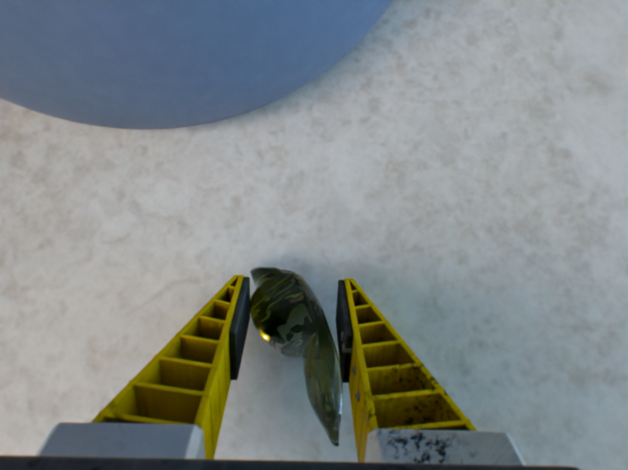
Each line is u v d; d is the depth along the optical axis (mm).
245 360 157
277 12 109
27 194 175
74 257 168
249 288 150
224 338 116
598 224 169
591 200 171
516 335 159
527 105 183
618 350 157
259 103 146
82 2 93
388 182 174
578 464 147
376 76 187
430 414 103
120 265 167
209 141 180
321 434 151
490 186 173
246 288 142
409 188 174
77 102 124
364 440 97
